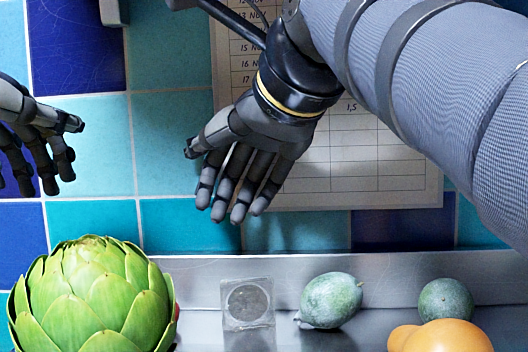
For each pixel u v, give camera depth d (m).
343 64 0.267
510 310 0.523
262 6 0.513
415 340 0.365
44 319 0.307
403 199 0.538
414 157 0.528
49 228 0.588
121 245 0.376
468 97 0.174
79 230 0.584
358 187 0.540
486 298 0.535
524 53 0.165
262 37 0.380
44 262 0.367
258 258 0.550
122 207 0.574
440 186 0.532
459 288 0.459
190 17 0.527
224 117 0.447
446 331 0.354
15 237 0.594
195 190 0.519
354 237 0.556
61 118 0.423
